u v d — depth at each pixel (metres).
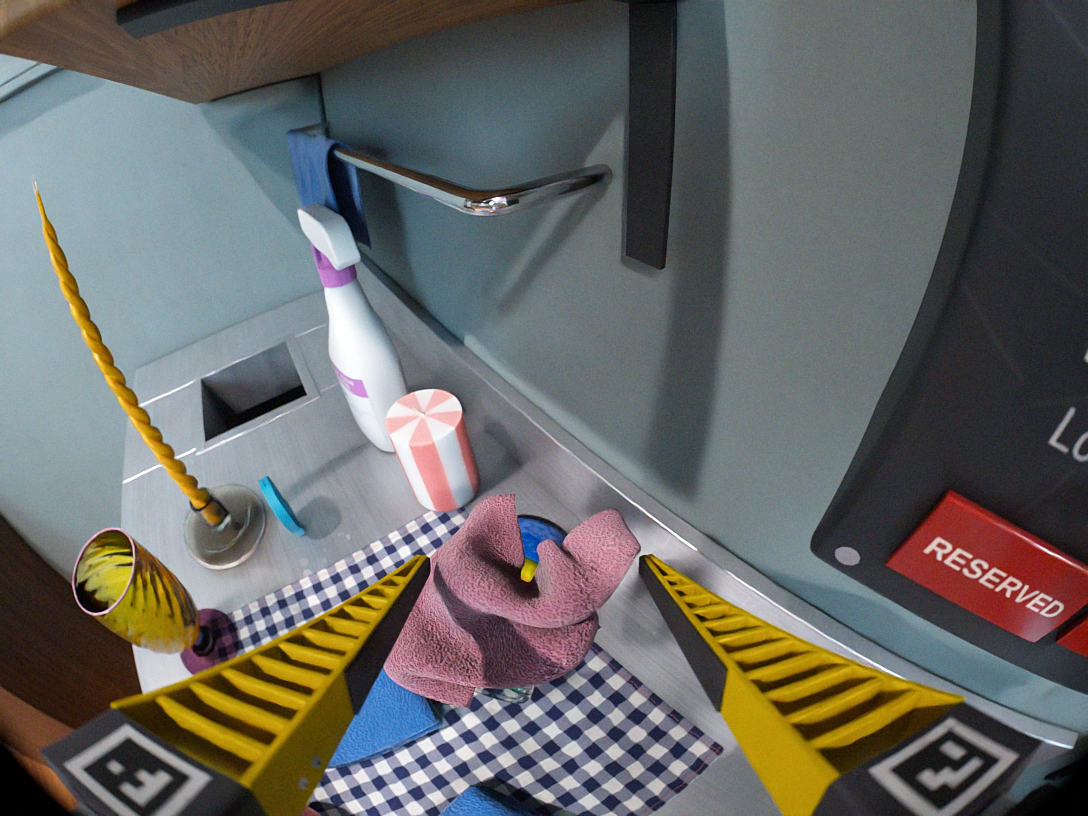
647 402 0.264
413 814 0.129
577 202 0.249
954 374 0.056
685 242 0.200
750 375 0.196
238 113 0.573
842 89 0.119
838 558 0.087
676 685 0.224
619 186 0.220
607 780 0.161
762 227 0.166
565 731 0.199
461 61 0.286
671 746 0.180
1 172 0.269
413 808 0.134
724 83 0.154
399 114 0.399
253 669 0.051
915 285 0.121
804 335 0.166
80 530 0.473
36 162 0.324
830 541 0.088
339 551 0.329
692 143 0.177
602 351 0.281
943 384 0.059
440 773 0.164
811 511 0.186
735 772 0.151
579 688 0.230
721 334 0.202
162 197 0.526
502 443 0.445
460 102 0.306
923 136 0.102
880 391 0.143
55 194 0.371
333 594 0.288
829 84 0.122
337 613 0.082
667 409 0.251
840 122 0.124
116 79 0.102
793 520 0.198
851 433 0.158
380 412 0.407
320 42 0.219
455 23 0.245
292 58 0.271
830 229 0.142
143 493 0.337
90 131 0.390
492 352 0.417
